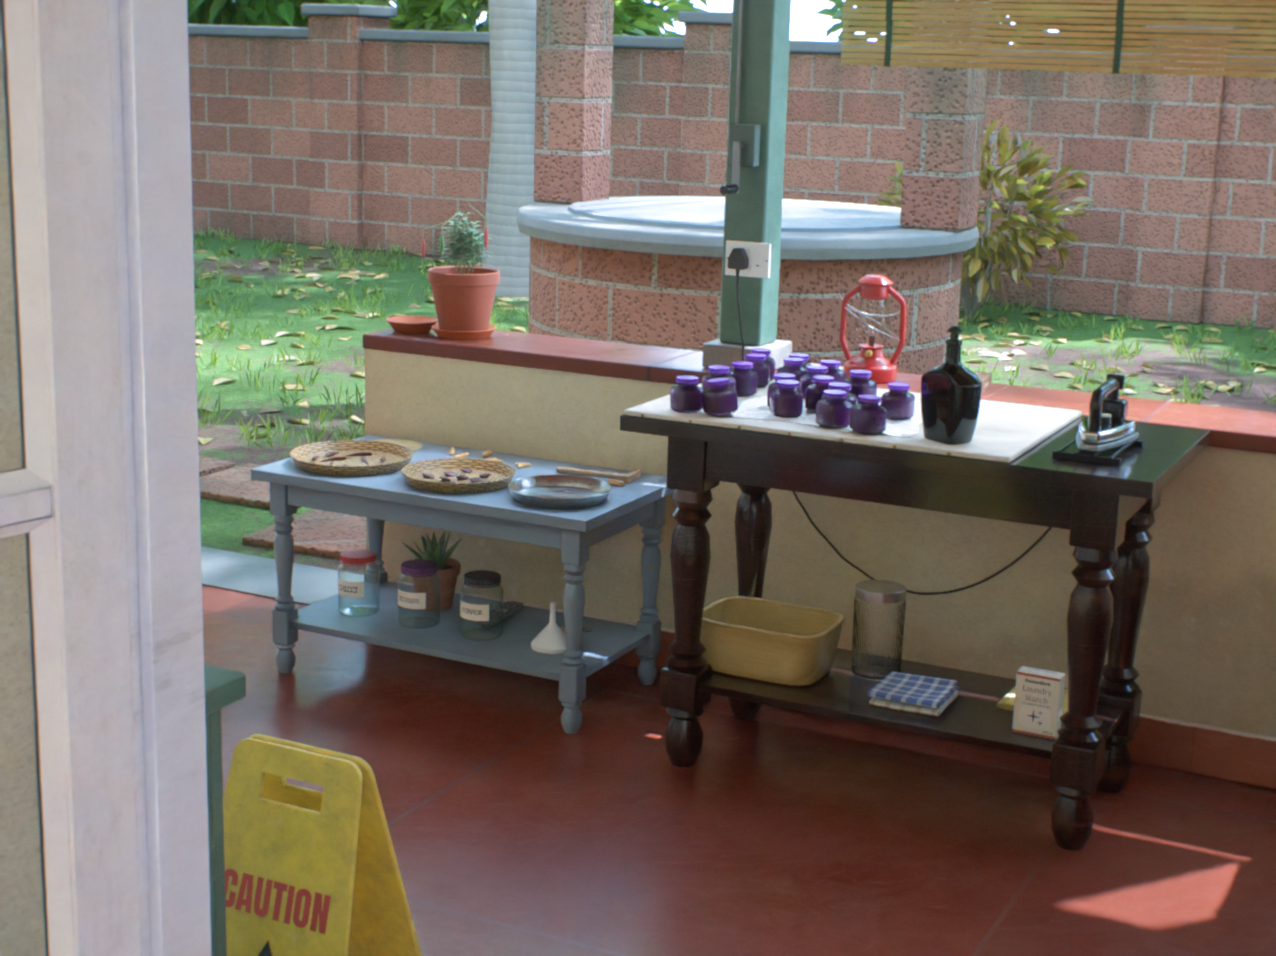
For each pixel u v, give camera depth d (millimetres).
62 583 1267
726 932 3311
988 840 3735
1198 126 11079
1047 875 3583
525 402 4731
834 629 4042
